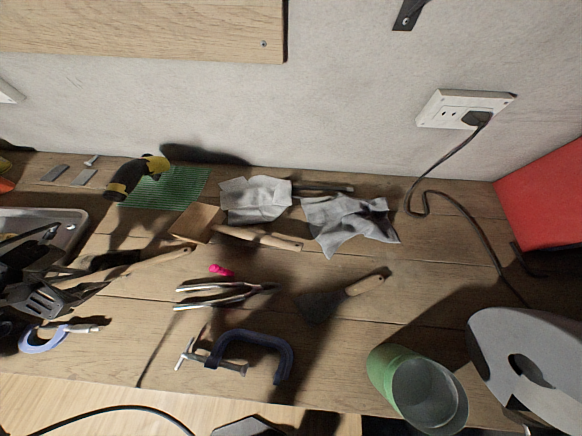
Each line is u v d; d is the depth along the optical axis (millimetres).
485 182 599
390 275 443
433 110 372
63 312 298
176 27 294
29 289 293
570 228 400
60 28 308
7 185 555
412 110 404
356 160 567
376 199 525
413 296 420
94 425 427
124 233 495
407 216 530
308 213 530
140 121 498
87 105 465
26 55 368
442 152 508
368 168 597
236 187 577
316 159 578
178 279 435
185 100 429
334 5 268
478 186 590
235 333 365
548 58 303
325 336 379
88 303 407
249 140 528
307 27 293
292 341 374
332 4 268
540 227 451
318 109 421
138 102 445
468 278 441
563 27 269
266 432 418
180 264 453
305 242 486
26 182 584
